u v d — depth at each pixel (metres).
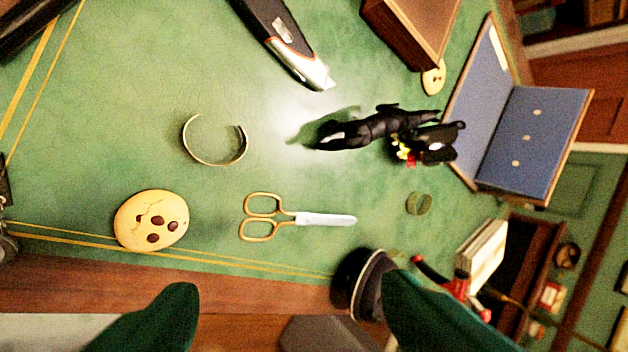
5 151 0.164
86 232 0.198
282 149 0.282
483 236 0.666
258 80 0.248
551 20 1.842
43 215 0.181
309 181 0.315
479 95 0.504
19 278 0.183
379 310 0.347
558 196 1.635
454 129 0.346
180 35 0.203
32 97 0.165
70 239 0.193
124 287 0.224
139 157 0.207
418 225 0.501
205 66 0.219
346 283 0.409
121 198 0.206
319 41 0.277
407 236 0.486
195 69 0.215
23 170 0.171
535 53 2.088
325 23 0.276
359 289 0.337
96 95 0.183
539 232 1.419
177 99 0.213
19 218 0.175
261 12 0.217
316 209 0.333
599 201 1.484
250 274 0.297
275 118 0.268
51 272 0.192
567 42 1.900
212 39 0.217
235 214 0.268
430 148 0.343
